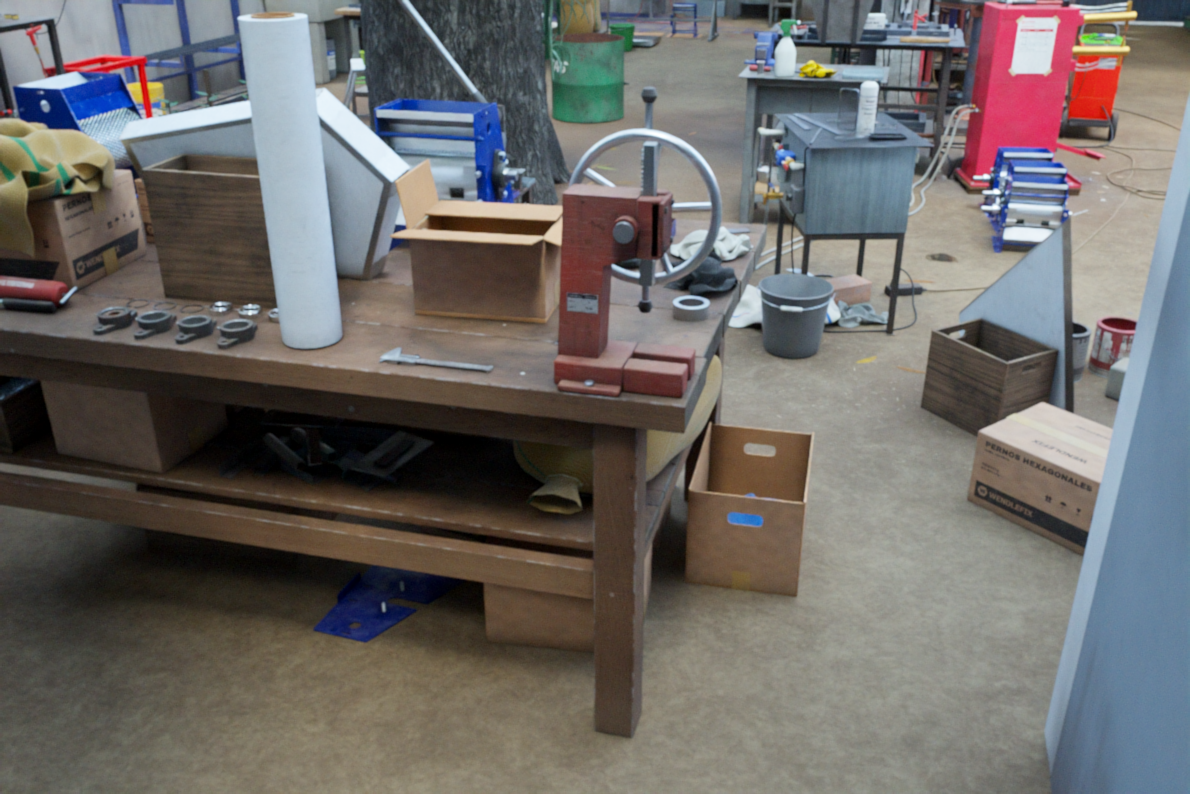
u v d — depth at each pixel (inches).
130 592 115.72
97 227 103.45
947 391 149.77
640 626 93.01
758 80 222.07
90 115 120.57
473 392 83.36
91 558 121.55
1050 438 125.97
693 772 92.09
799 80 219.96
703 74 416.77
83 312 96.68
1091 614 83.07
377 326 93.33
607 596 89.78
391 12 234.47
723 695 100.73
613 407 80.66
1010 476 125.84
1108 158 290.42
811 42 264.57
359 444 108.54
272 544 98.59
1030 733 96.08
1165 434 68.53
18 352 93.90
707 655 105.91
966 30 330.81
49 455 106.77
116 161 123.42
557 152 265.83
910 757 93.53
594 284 79.40
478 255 92.34
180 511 99.90
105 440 104.04
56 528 127.21
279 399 91.71
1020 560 120.33
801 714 98.40
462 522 95.37
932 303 192.69
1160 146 302.93
